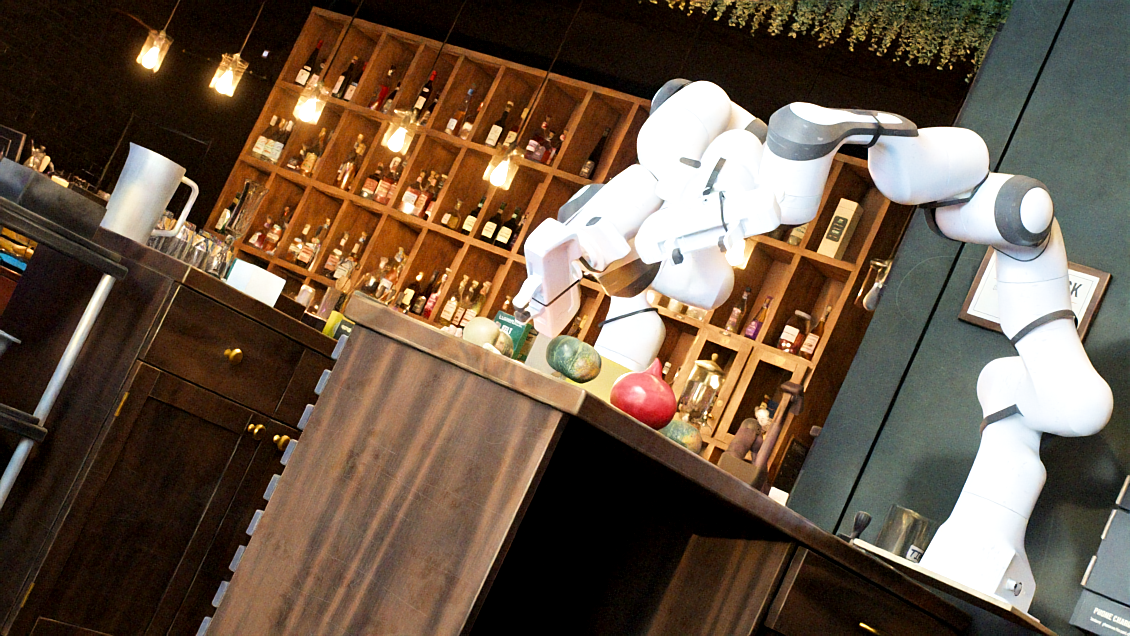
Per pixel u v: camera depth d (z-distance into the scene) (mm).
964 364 3526
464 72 11199
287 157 11698
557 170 10473
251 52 12447
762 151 2647
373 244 11020
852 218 9443
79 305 3726
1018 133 3635
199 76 12947
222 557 3898
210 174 12540
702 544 2862
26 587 3530
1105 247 3459
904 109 9867
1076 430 2805
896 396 3591
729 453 8645
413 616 2256
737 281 9697
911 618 3149
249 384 3815
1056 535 3319
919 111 9815
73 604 3628
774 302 9431
